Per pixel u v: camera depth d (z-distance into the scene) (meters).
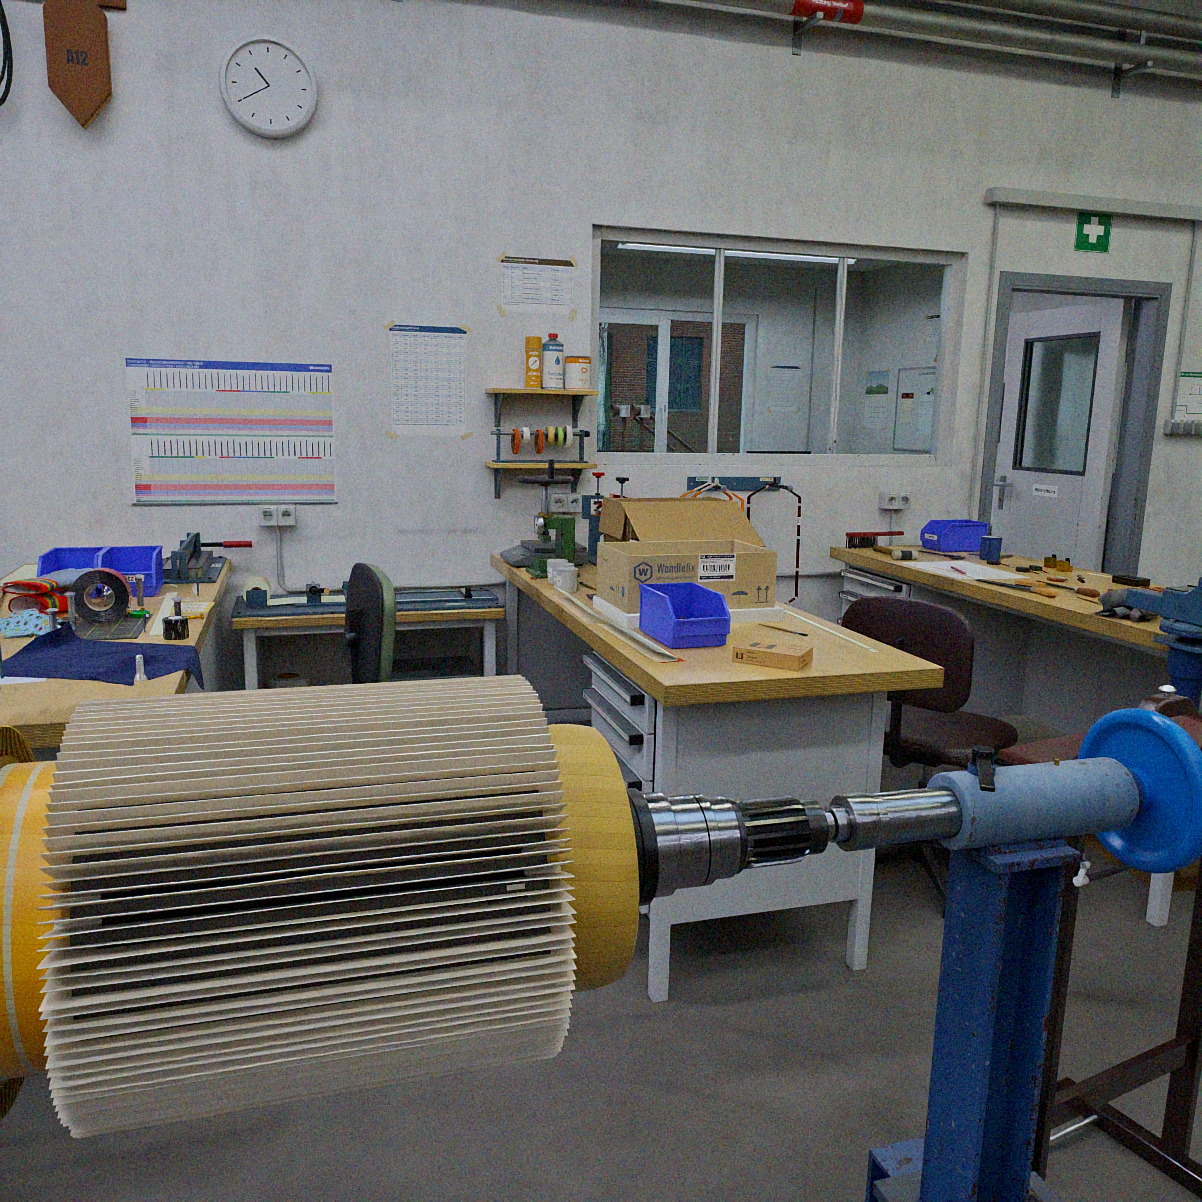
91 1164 1.870
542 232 3.866
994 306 4.496
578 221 3.898
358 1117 2.007
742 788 2.383
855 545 4.339
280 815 0.833
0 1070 0.825
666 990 2.421
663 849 1.031
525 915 0.859
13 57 3.277
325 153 3.596
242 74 3.443
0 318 3.401
